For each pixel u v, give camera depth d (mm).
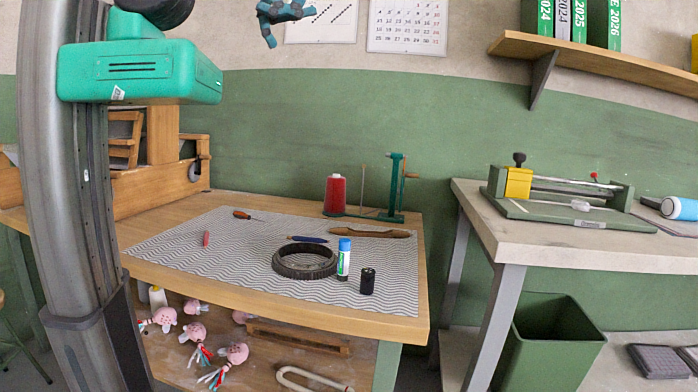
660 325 1138
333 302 590
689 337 998
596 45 874
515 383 786
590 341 708
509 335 834
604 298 1184
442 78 1160
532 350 748
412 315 559
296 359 1107
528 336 1032
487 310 629
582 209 698
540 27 844
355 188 1318
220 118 1376
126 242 745
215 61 1326
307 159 1333
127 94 340
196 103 524
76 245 386
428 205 1272
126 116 972
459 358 1079
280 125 1326
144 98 358
